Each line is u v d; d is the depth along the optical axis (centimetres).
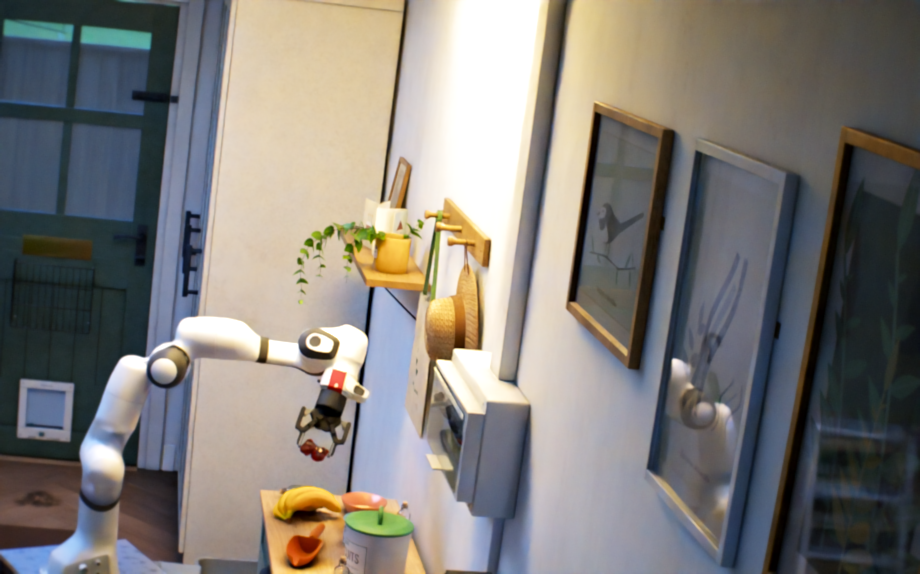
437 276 446.8
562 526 311.5
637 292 270.3
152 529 648.3
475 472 346.8
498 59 412.0
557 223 337.0
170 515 667.0
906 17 182.8
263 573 446.1
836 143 200.3
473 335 401.6
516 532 347.7
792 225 212.4
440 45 502.0
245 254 585.5
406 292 523.2
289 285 590.8
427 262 489.1
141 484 699.3
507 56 401.4
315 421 427.7
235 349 430.5
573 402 312.1
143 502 677.5
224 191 579.3
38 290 684.1
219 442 598.8
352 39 575.6
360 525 418.5
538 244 351.9
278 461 604.3
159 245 700.5
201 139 694.5
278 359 441.5
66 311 700.8
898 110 183.3
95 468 425.4
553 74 348.1
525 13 385.3
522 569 339.4
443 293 458.3
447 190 466.8
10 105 676.5
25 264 692.1
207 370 592.2
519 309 358.1
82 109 682.4
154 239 699.8
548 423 329.5
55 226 691.0
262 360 439.7
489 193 408.0
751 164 223.0
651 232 267.5
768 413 214.7
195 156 695.6
